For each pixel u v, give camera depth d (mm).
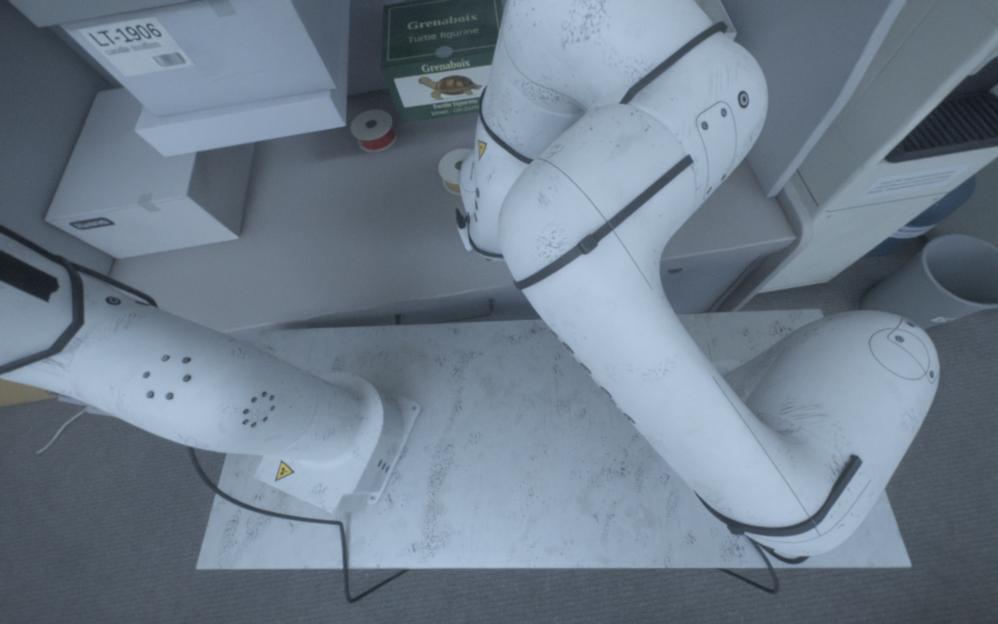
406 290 631
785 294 1308
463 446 496
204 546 471
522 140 285
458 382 530
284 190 736
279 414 302
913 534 1019
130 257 697
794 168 597
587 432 493
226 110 484
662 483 464
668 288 778
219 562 463
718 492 206
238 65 446
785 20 553
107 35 403
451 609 1023
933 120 763
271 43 431
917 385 222
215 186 661
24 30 615
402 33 576
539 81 229
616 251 167
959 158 787
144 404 253
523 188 181
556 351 538
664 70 183
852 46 461
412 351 553
